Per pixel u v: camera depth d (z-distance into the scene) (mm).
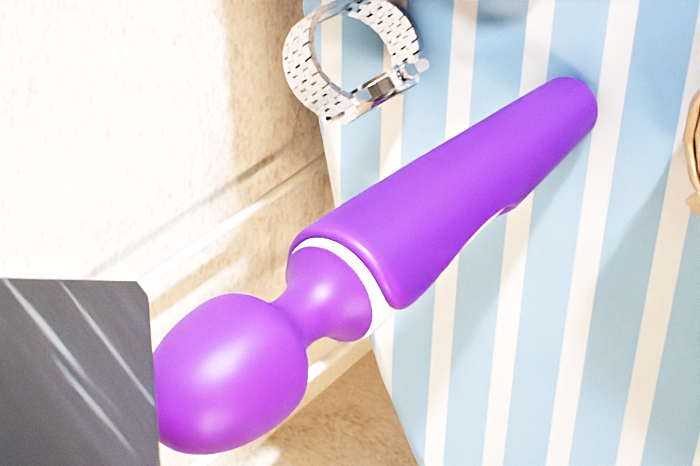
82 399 61
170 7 653
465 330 617
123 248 693
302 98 521
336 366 935
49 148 621
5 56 577
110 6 619
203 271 759
